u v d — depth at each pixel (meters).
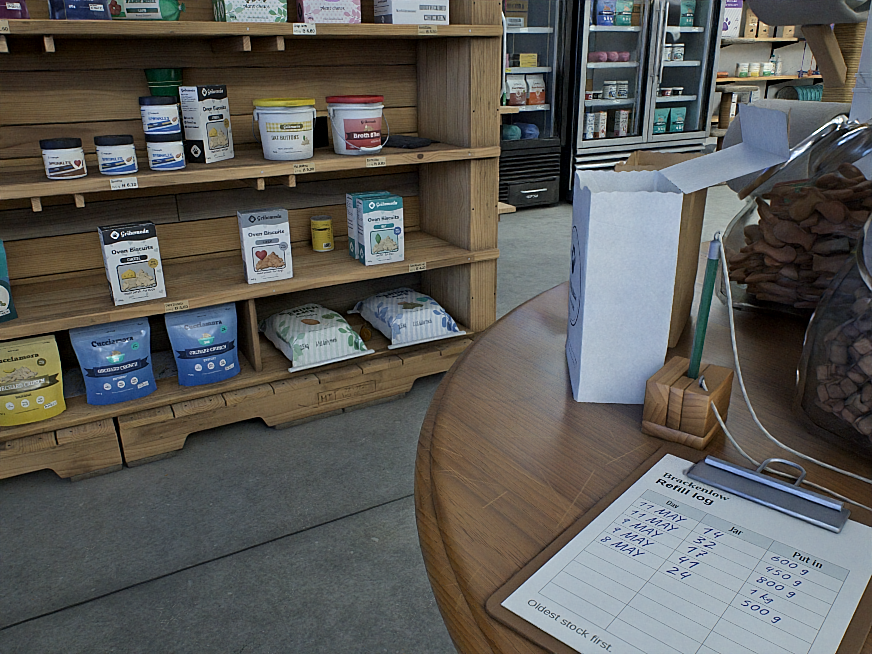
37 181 1.706
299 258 2.302
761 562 0.419
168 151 1.830
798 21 2.590
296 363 2.137
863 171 2.321
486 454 0.545
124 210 2.141
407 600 1.452
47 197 2.030
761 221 0.839
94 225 2.113
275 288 2.034
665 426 0.558
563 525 0.461
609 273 0.588
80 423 1.883
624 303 0.598
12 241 2.022
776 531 0.446
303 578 1.517
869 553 0.426
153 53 2.049
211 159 1.985
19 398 1.831
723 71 6.692
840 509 0.457
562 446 0.555
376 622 1.396
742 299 0.883
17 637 1.371
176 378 2.109
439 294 2.621
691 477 0.502
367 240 2.185
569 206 5.256
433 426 0.599
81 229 2.099
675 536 0.443
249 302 2.061
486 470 0.524
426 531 0.472
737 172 0.559
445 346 2.372
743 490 0.482
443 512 0.478
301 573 1.532
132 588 1.495
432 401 0.650
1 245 1.729
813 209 0.770
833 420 0.589
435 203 2.519
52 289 2.018
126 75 2.032
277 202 2.364
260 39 1.973
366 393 2.246
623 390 0.620
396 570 1.538
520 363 0.706
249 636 1.366
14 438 1.814
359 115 2.060
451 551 0.442
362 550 1.602
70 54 1.951
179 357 2.032
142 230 1.856
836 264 0.763
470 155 2.215
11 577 1.531
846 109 2.553
